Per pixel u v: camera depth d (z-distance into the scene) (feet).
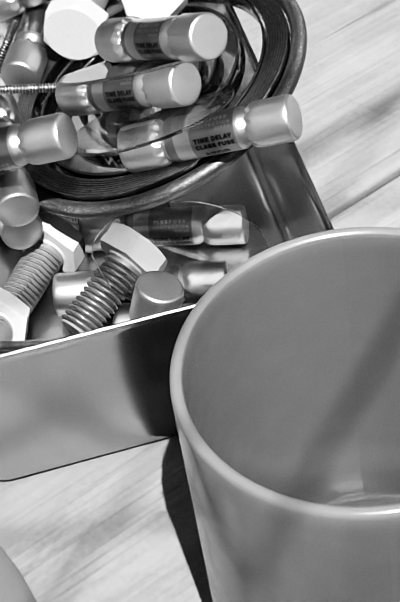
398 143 1.690
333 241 1.128
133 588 1.314
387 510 0.942
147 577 1.320
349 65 1.803
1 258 1.637
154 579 1.317
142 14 1.494
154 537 1.349
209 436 1.150
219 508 1.016
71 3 1.587
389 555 0.969
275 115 1.380
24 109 1.618
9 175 1.493
